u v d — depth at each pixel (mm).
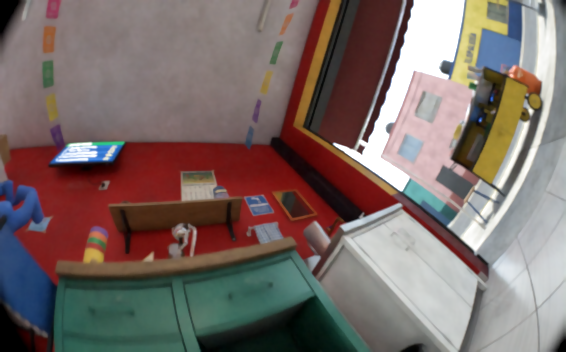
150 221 816
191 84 1650
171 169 1413
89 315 160
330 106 2750
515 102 944
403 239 740
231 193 1397
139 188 1078
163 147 1690
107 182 967
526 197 598
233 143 2285
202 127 1966
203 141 2060
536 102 680
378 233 797
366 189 1421
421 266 634
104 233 427
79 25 578
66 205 611
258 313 372
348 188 1583
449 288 520
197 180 1400
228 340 412
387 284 533
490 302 379
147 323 239
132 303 259
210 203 975
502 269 472
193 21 1291
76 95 930
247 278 457
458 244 838
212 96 1841
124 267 309
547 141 447
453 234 954
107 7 686
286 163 2181
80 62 803
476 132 1793
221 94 1882
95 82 1024
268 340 554
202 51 1520
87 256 308
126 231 753
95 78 1004
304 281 496
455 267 644
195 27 1339
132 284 301
